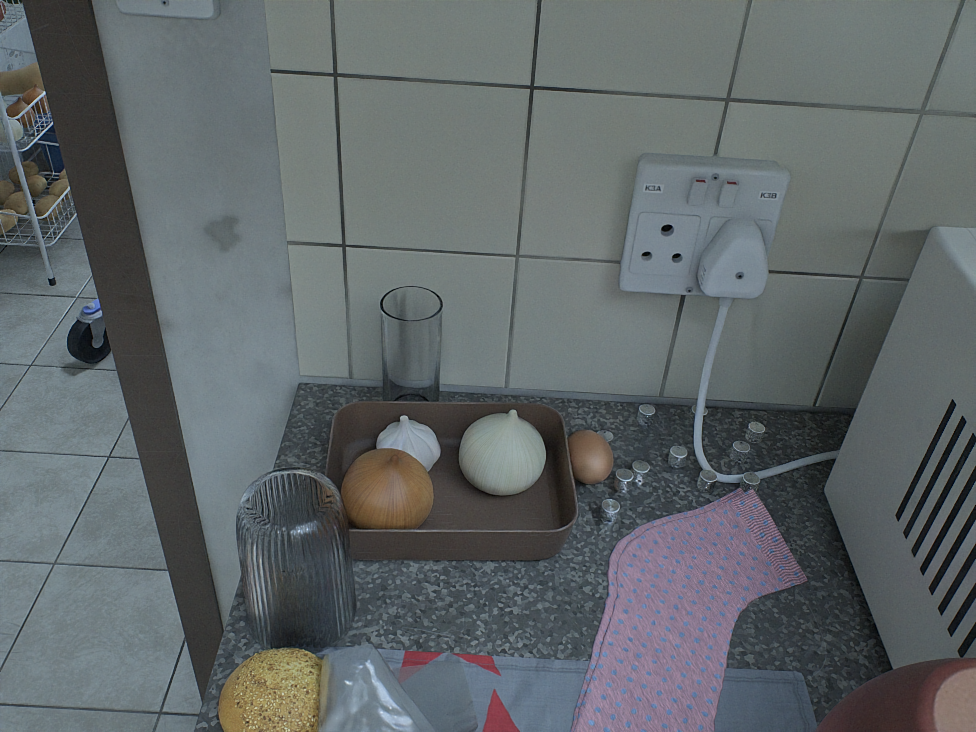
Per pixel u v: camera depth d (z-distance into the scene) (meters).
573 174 0.741
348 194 0.758
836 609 0.699
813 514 0.777
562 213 0.764
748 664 0.656
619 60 0.682
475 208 0.763
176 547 1.046
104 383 2.228
